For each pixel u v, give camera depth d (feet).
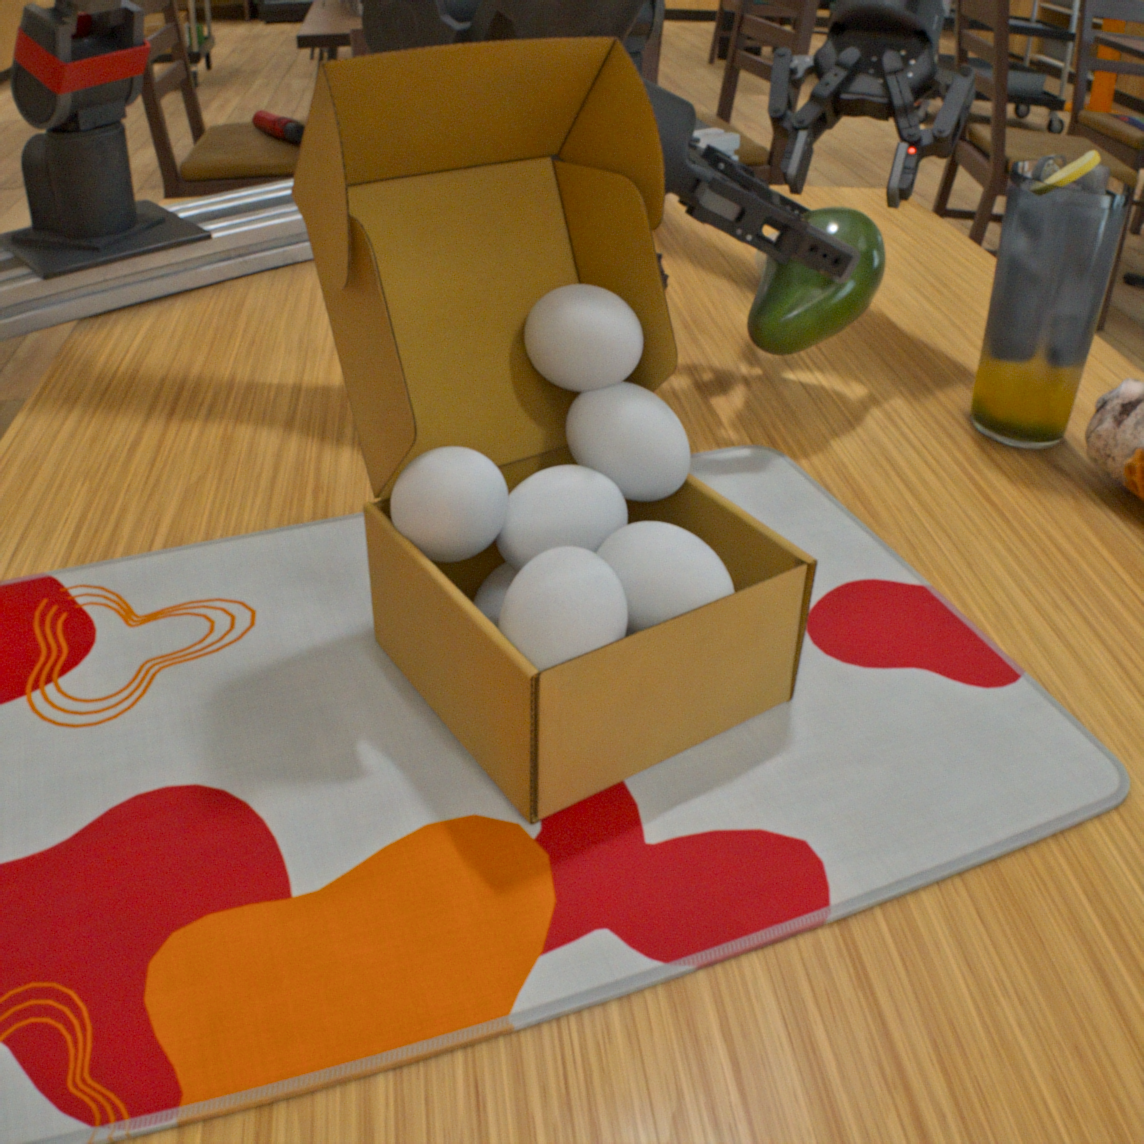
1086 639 1.641
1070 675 1.568
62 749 1.382
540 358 1.475
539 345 1.465
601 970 1.136
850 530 1.871
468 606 1.272
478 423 1.531
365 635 1.602
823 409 2.282
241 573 1.725
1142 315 10.062
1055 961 1.148
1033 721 1.470
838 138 15.785
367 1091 1.019
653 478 1.466
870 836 1.297
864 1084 1.030
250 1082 1.010
